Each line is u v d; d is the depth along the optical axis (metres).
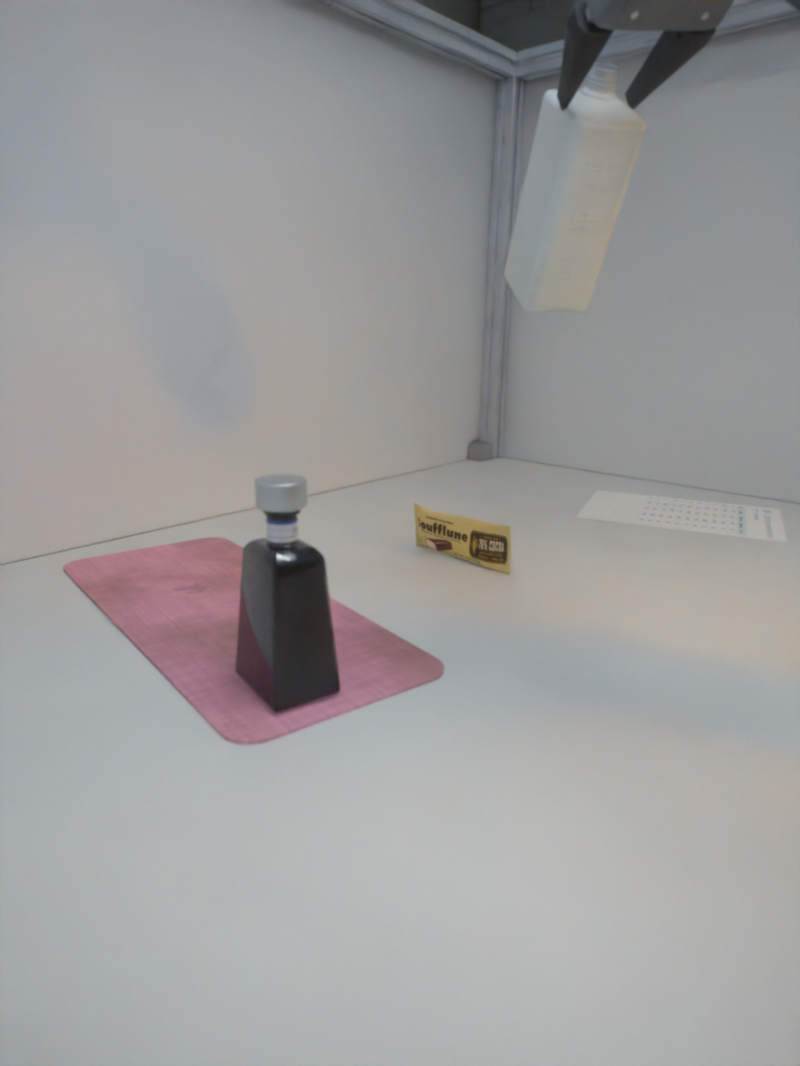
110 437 0.988
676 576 0.913
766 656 0.703
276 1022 0.337
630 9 0.558
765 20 1.163
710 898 0.412
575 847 0.447
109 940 0.379
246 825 0.461
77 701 0.603
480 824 0.465
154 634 0.718
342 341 1.270
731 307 1.286
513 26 2.339
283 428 1.209
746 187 1.236
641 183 1.343
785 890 0.420
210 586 0.844
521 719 0.585
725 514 1.201
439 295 1.440
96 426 0.970
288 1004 0.345
